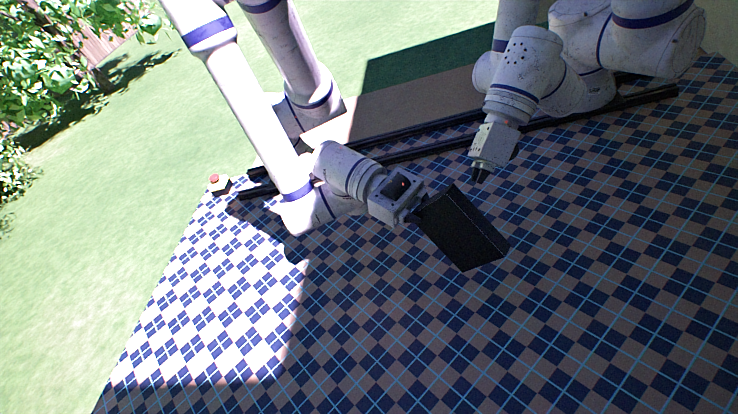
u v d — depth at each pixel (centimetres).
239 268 130.9
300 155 145.8
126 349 122.9
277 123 95.9
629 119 117.2
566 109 87.3
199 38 82.6
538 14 335.5
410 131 147.0
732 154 97.4
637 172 103.3
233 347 109.1
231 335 112.3
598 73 114.5
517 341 84.2
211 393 101.3
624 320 79.9
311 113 133.8
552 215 103.2
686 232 87.9
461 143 133.1
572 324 82.8
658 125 111.8
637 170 103.8
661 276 83.3
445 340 89.8
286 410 91.2
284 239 133.3
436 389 83.1
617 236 92.9
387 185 86.8
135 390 110.5
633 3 89.5
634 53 97.0
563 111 87.9
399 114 316.3
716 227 86.4
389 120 315.2
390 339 94.6
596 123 120.7
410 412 81.7
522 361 81.1
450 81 324.5
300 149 145.8
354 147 153.7
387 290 104.6
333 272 115.5
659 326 77.0
